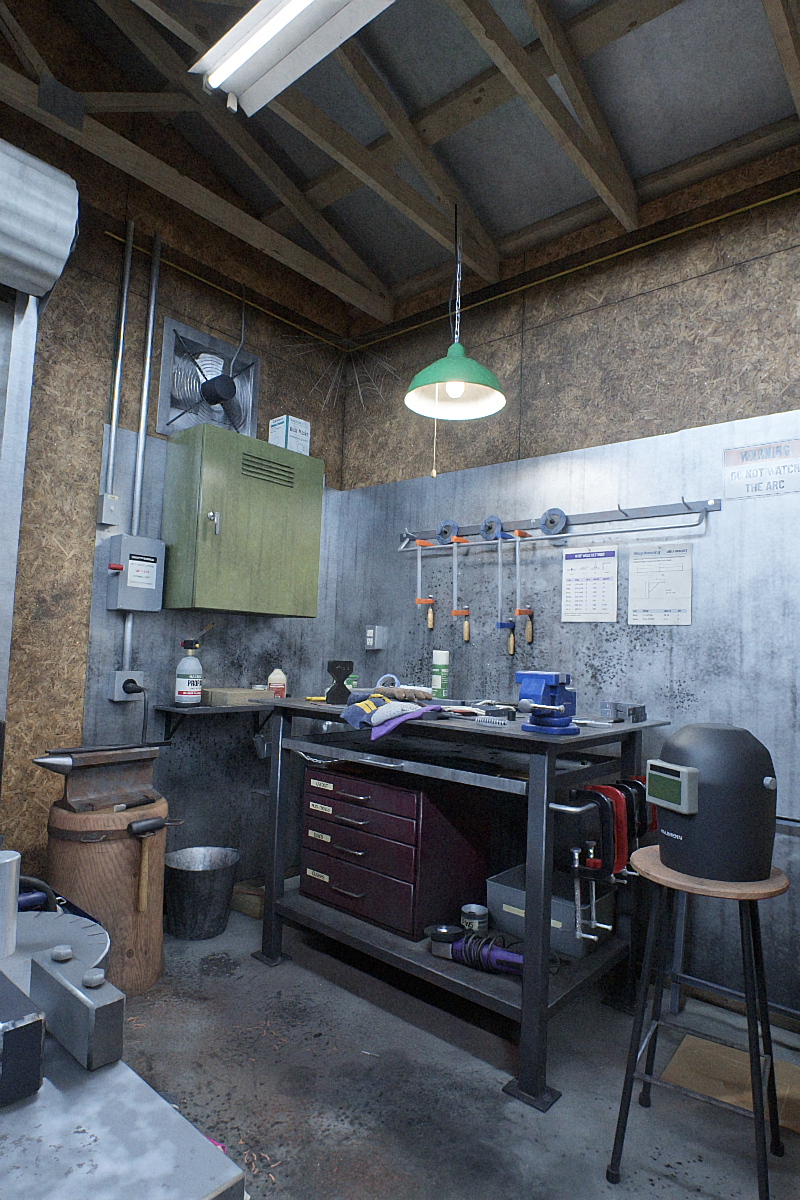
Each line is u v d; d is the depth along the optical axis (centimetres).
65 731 234.4
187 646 258.2
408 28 213.9
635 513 236.3
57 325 233.4
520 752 239.2
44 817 228.4
